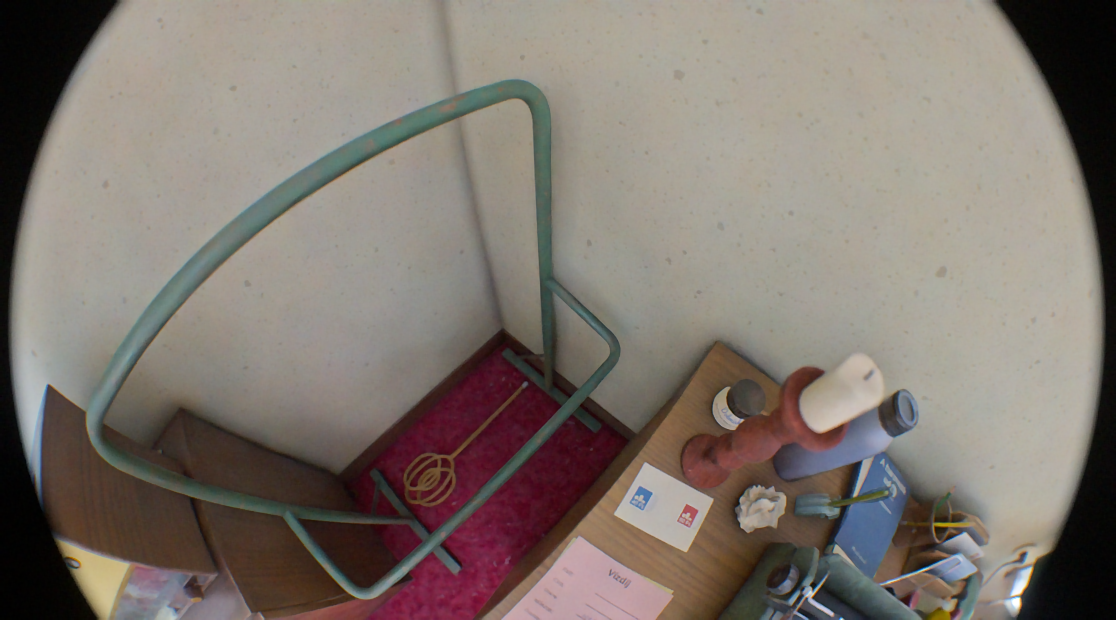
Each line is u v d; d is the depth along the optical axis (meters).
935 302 0.197
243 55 0.197
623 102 0.348
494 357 1.320
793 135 0.237
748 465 0.378
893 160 0.169
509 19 0.339
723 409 0.393
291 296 0.516
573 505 1.002
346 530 0.654
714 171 0.334
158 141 0.157
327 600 0.360
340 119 0.401
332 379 0.721
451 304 0.957
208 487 0.239
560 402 1.190
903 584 0.205
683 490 0.365
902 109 0.131
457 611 0.771
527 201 0.633
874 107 0.153
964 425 0.194
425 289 0.832
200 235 0.298
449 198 0.712
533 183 0.582
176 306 0.151
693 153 0.337
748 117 0.260
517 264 0.847
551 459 1.094
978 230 0.118
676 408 0.430
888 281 0.240
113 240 0.146
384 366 0.865
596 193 0.495
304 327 0.578
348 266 0.598
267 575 0.283
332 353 0.681
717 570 0.301
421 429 1.141
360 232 0.577
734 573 0.296
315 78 0.318
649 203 0.438
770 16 0.163
